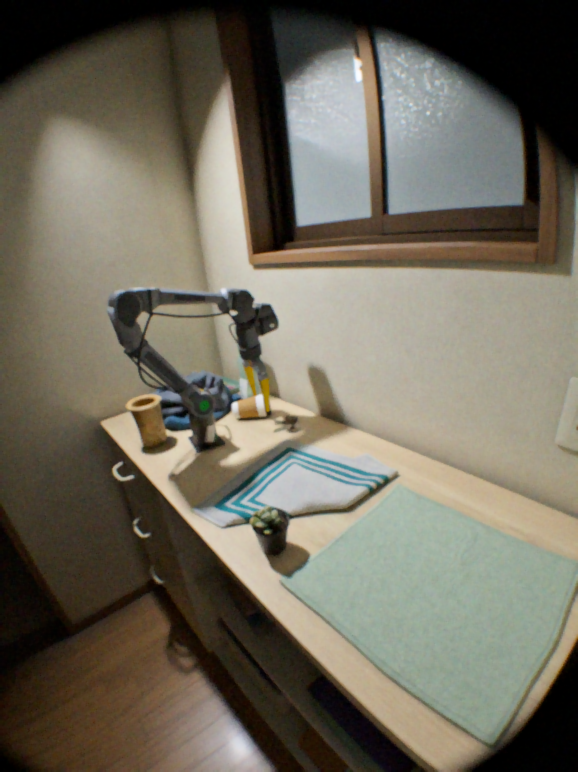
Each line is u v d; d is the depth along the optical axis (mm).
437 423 735
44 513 1170
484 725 319
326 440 892
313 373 992
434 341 676
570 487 552
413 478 717
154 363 797
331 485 720
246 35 776
